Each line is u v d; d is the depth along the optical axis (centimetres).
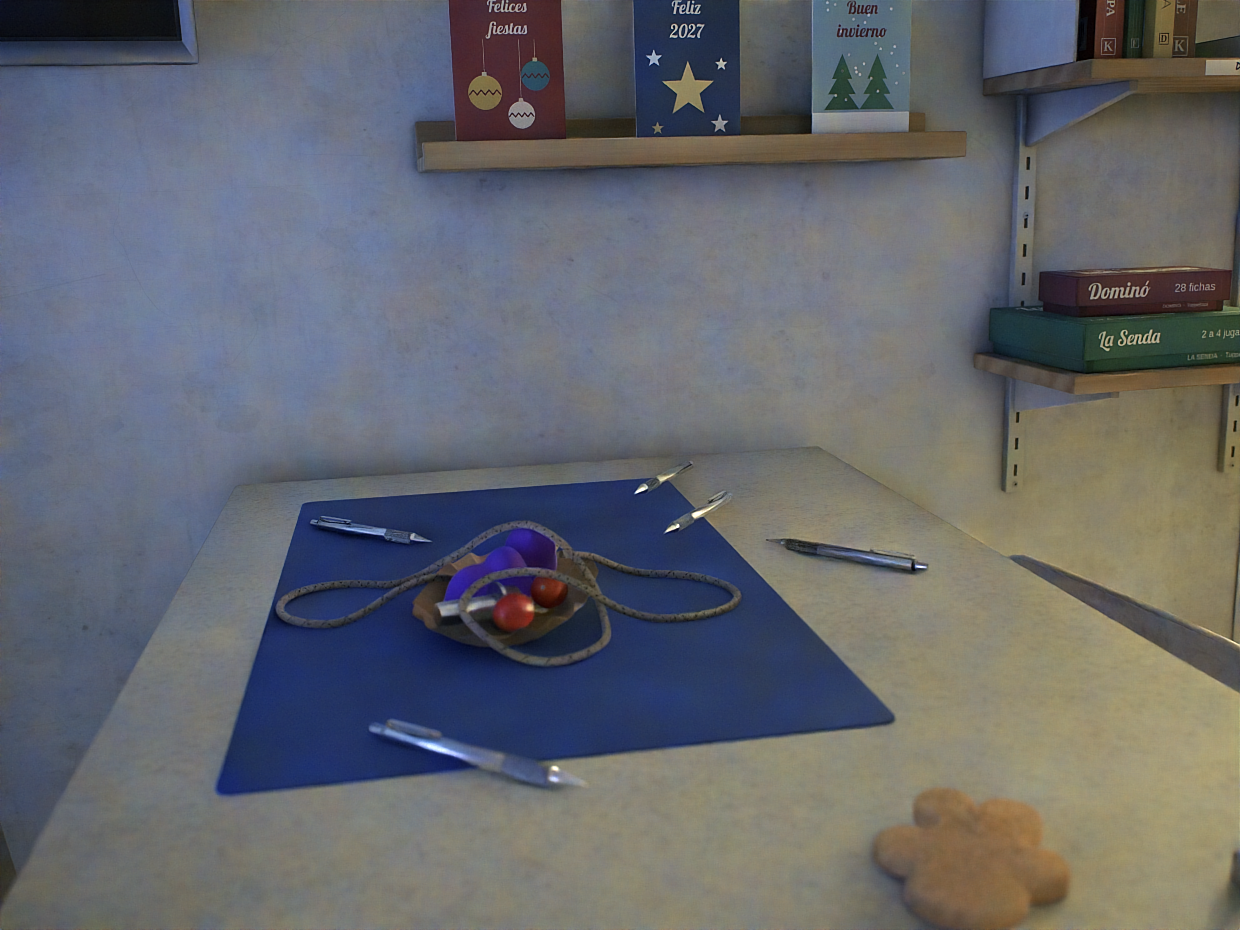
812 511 107.4
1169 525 151.8
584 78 125.0
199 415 123.5
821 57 120.7
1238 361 126.0
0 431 119.6
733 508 109.2
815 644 75.9
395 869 52.2
